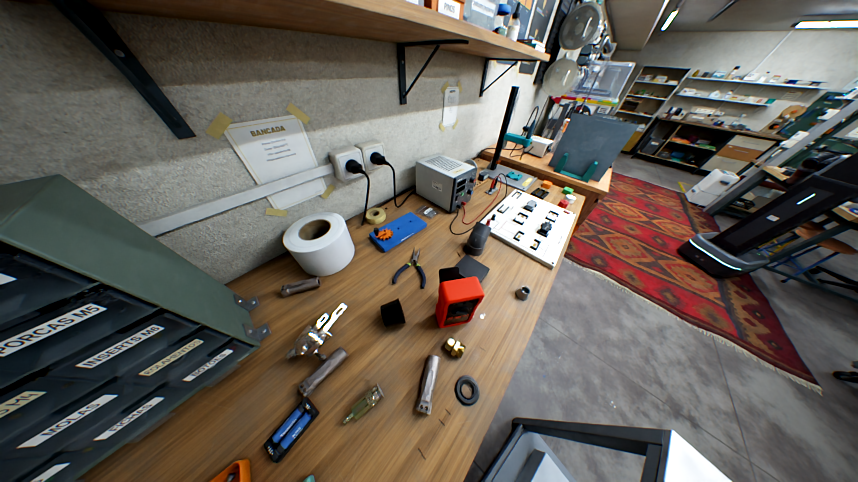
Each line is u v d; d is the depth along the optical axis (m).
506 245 0.583
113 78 0.221
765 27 2.564
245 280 0.452
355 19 0.246
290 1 0.178
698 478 0.273
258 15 0.226
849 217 1.172
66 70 0.197
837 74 2.475
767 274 1.652
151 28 0.224
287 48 0.331
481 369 0.338
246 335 0.324
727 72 3.083
